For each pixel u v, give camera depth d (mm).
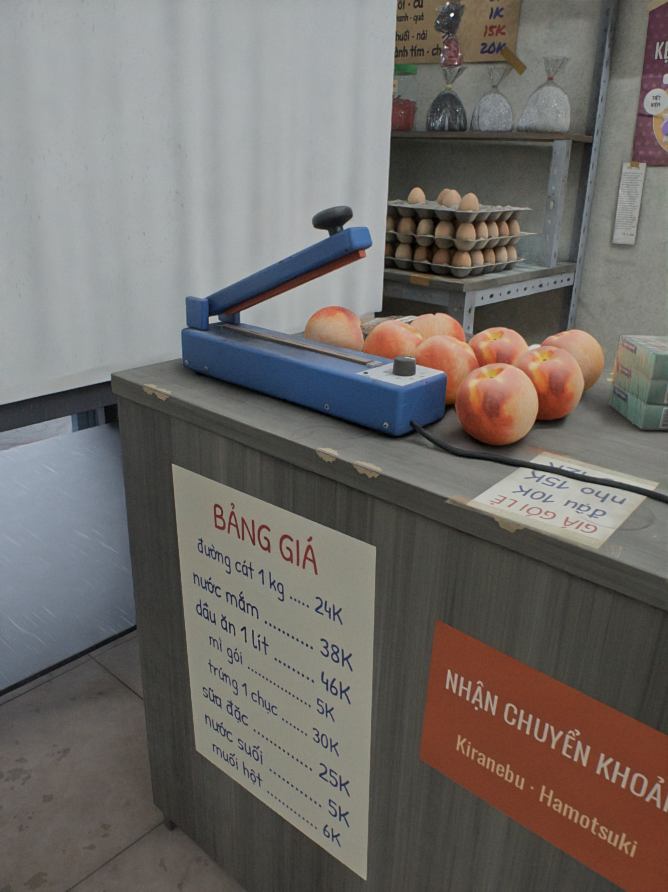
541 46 1791
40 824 1155
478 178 2000
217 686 902
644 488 592
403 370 698
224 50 1028
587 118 1758
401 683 677
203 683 923
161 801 1108
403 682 675
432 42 1978
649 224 1734
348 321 883
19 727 1352
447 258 1531
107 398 1068
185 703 971
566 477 622
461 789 661
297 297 1277
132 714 1396
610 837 562
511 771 614
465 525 575
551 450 680
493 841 650
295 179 1199
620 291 1822
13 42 816
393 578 649
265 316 1228
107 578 1417
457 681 629
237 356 808
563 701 560
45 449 2013
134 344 1052
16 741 1319
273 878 938
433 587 620
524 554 545
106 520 1639
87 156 925
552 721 571
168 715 1014
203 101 1034
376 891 792
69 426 2841
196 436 794
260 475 737
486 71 1903
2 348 903
